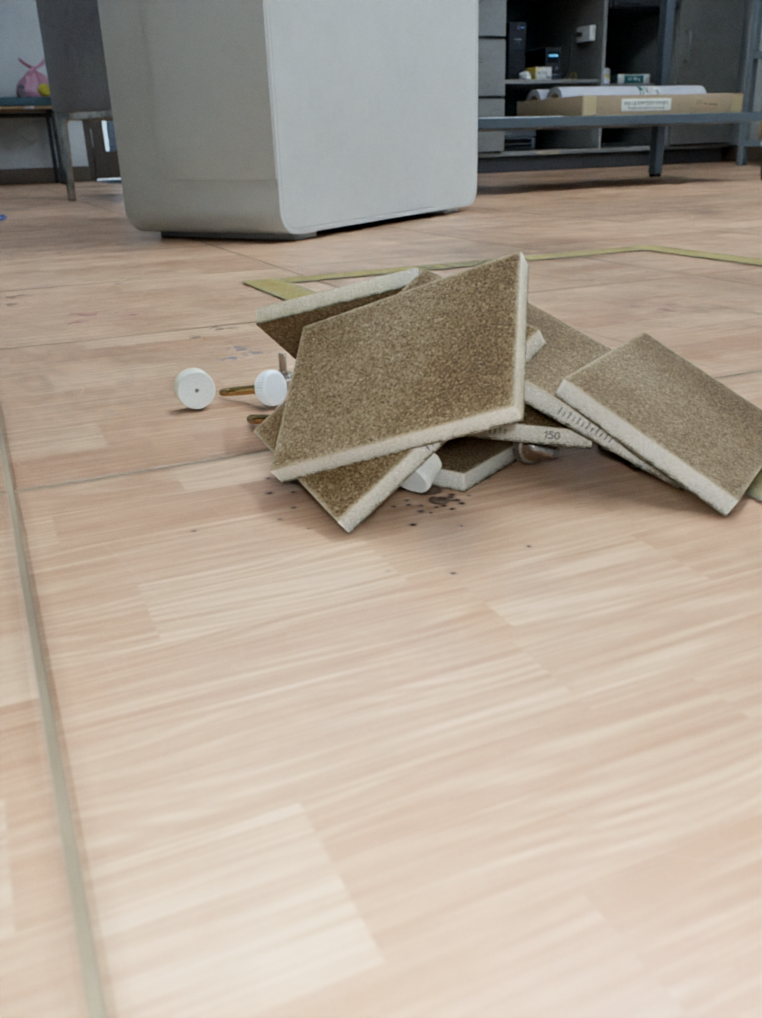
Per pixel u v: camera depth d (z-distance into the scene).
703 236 1.506
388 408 0.405
